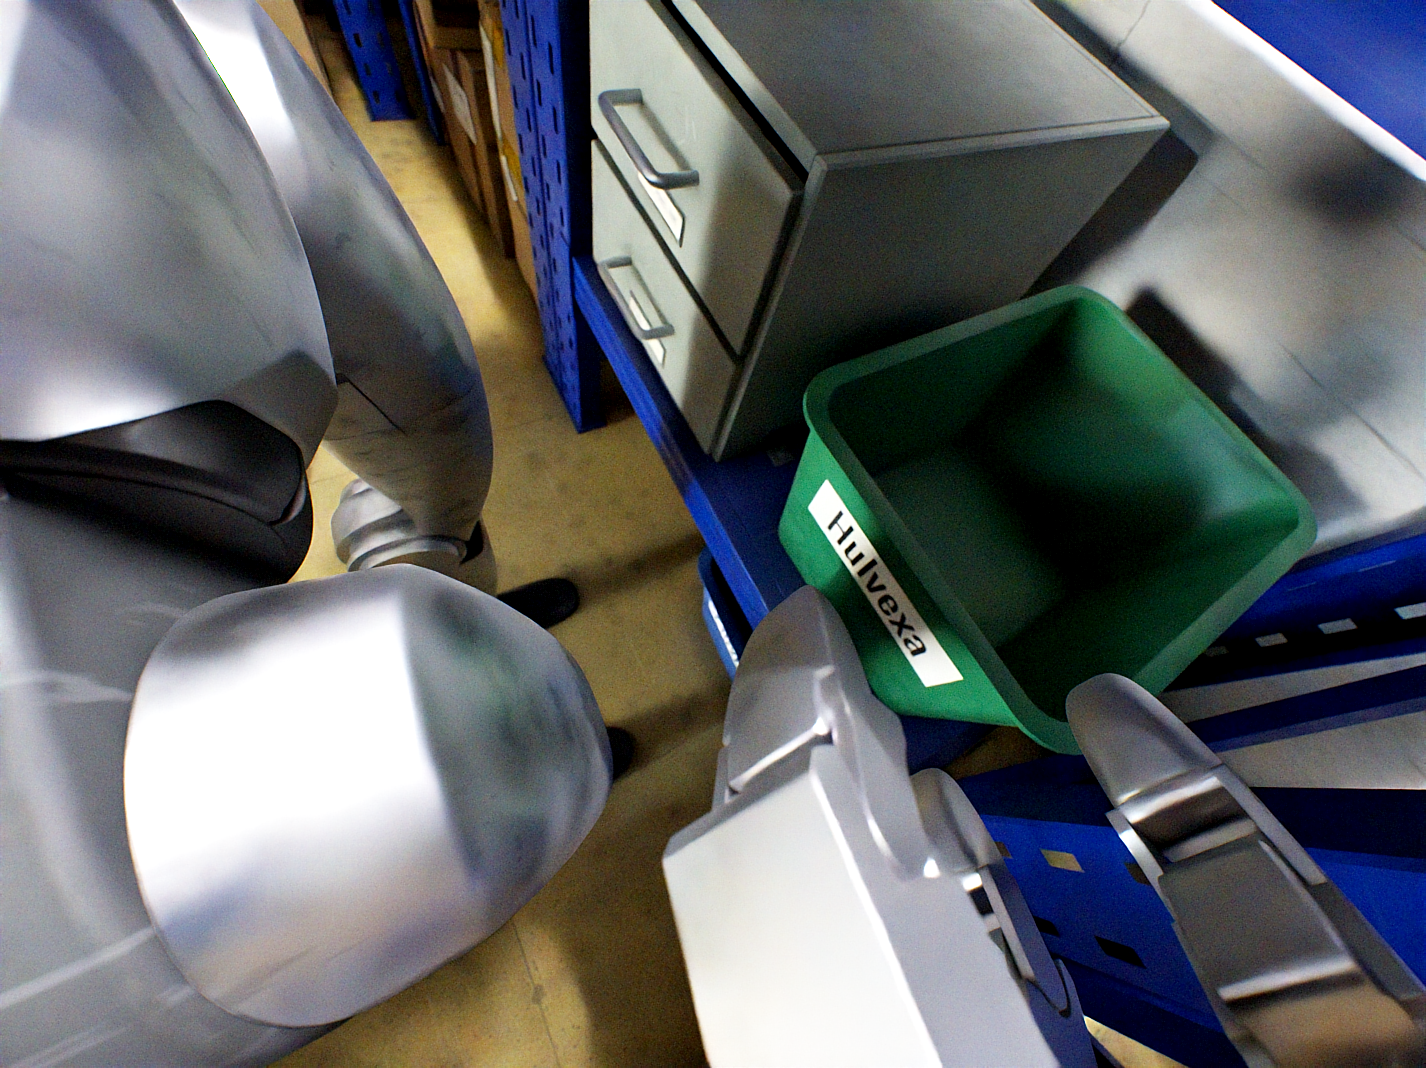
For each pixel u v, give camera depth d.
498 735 0.120
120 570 0.092
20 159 0.063
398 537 0.408
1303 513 0.413
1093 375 0.504
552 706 0.156
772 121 0.302
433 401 0.288
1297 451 0.479
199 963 0.076
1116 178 0.436
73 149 0.069
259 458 0.107
